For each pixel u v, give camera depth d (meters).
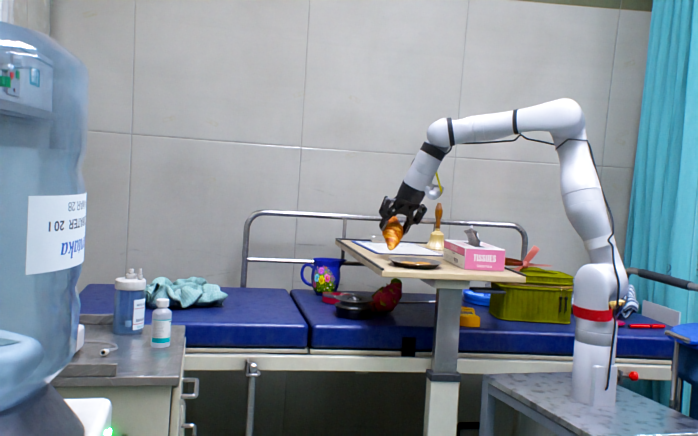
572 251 3.033
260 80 2.748
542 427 3.074
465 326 2.204
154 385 1.463
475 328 2.192
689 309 2.671
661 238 2.750
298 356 2.070
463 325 2.203
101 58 2.644
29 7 2.296
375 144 2.847
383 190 2.869
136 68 2.667
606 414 1.760
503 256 2.104
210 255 2.770
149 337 1.755
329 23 2.776
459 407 3.002
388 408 2.948
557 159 2.987
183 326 1.882
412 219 2.180
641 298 2.858
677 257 2.680
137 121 2.682
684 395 2.684
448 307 2.026
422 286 2.931
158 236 2.730
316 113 2.796
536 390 1.900
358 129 2.830
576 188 1.860
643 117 2.865
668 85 2.763
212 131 2.732
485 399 1.997
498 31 2.897
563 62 2.955
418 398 2.968
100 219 2.688
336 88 2.801
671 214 2.747
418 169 2.076
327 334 2.099
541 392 1.887
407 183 2.100
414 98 2.860
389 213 2.167
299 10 2.752
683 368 1.930
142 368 1.509
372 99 2.830
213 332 2.040
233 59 2.724
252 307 2.268
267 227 2.799
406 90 2.851
